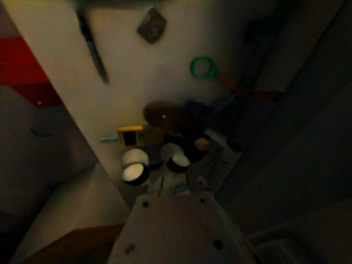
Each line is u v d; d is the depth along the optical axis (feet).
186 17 0.665
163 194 2.183
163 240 0.278
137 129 0.946
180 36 0.712
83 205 3.176
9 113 2.750
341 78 0.740
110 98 0.795
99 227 3.041
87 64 0.643
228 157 1.073
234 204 1.928
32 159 3.649
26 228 5.747
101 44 0.612
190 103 0.993
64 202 3.695
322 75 0.809
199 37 0.752
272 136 1.184
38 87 2.614
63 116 3.193
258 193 1.463
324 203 0.922
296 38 0.849
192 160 1.420
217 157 1.991
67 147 3.808
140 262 0.236
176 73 0.845
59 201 3.885
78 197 3.528
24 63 2.317
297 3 0.812
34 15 0.486
